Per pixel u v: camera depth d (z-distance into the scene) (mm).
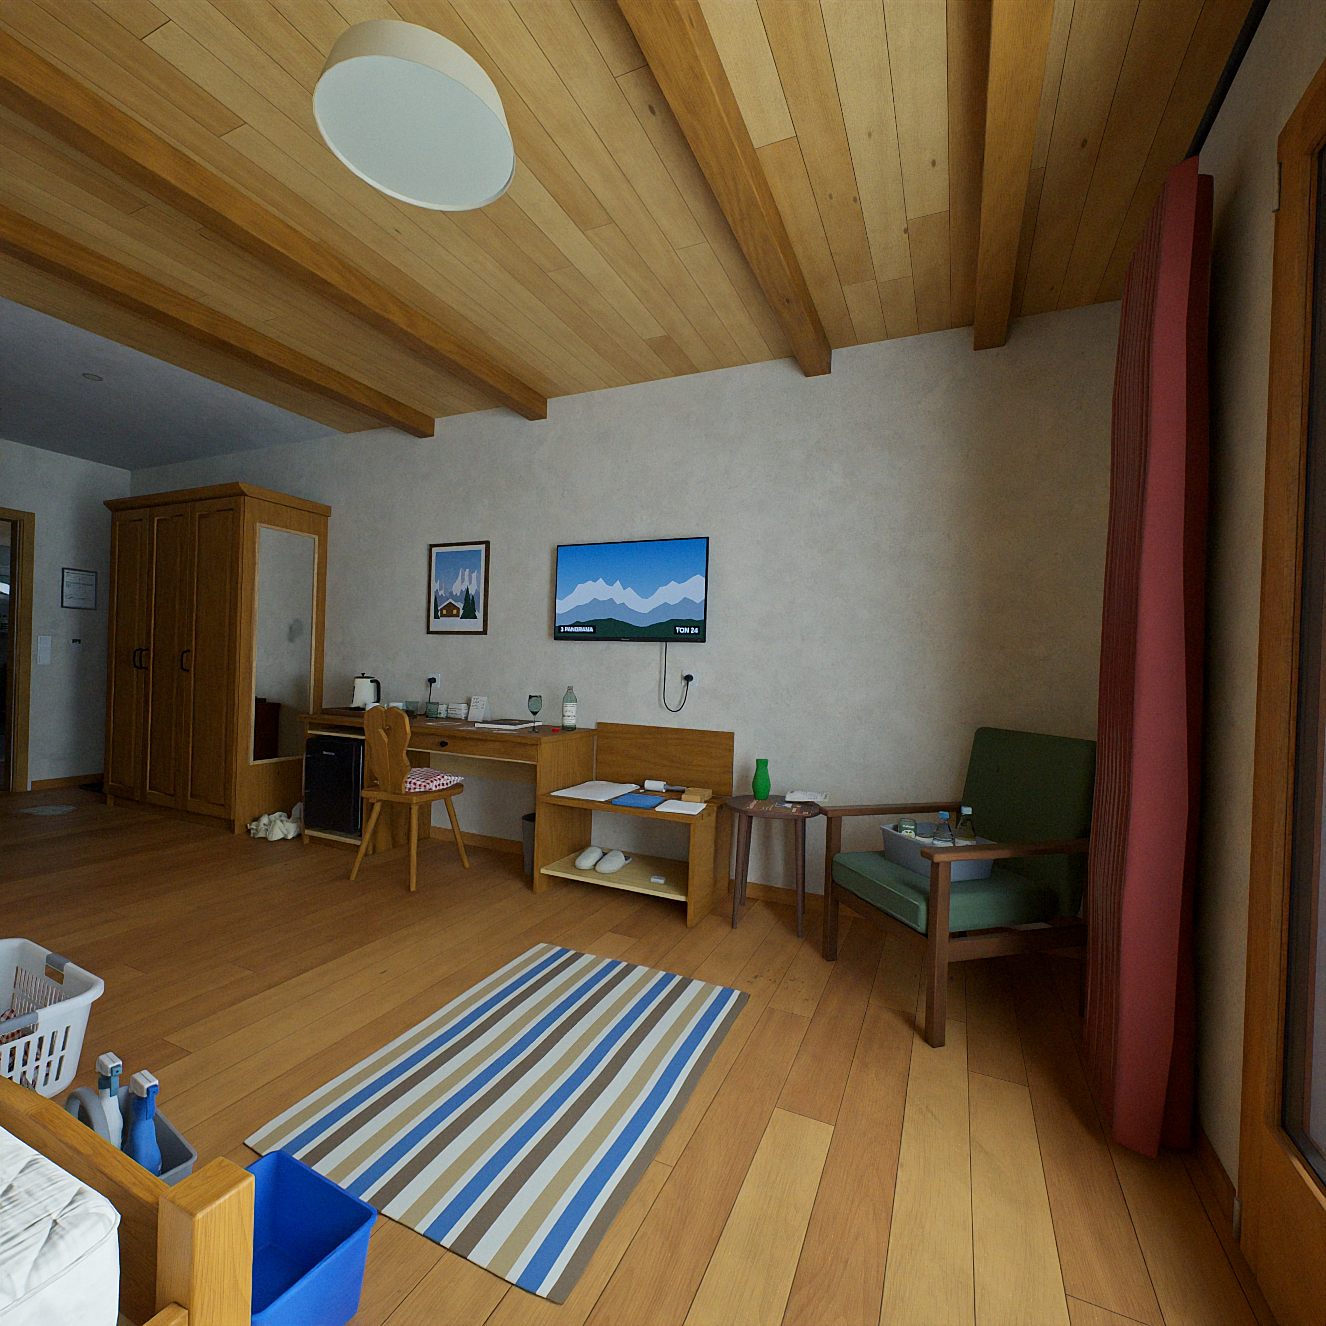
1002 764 2472
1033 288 2496
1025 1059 1885
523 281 2562
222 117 1824
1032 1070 1833
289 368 3175
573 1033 1931
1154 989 1466
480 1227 1260
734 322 2813
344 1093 1633
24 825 3982
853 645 2968
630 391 3470
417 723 3505
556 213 2168
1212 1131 1460
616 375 3366
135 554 4385
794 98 1702
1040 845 2031
